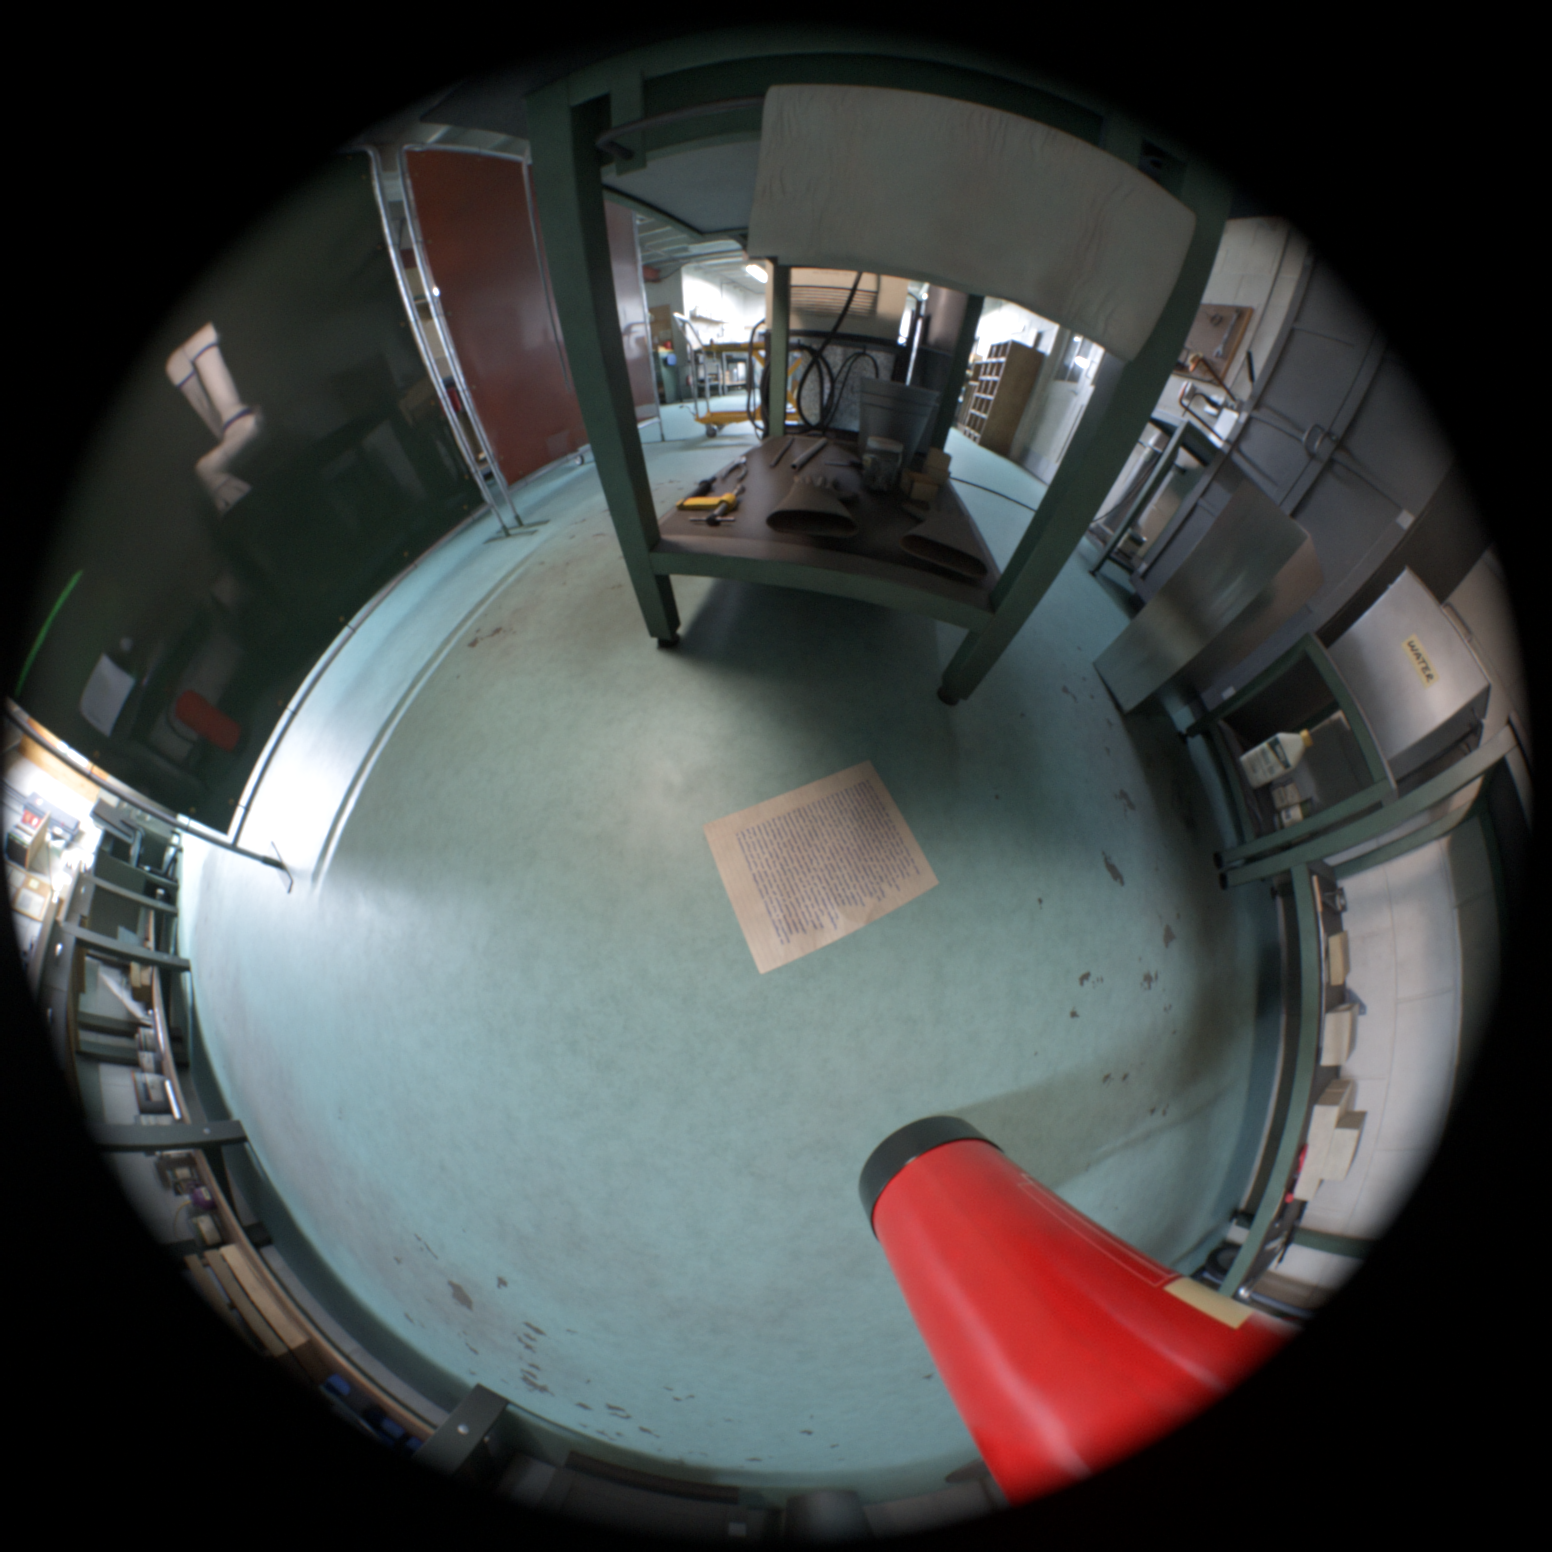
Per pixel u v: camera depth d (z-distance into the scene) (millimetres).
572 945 379
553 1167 233
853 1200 233
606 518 933
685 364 2992
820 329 578
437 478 552
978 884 421
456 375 363
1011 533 1003
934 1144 225
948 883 423
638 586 477
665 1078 313
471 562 885
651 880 423
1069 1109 256
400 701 575
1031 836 451
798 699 554
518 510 1114
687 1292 145
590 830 450
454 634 675
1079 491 192
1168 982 315
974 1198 133
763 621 644
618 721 533
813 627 638
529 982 352
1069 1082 277
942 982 365
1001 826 459
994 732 536
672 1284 152
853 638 627
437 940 359
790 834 453
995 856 438
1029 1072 296
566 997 348
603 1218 203
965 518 495
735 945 390
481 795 469
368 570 486
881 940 392
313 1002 247
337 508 304
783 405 725
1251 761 357
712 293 2226
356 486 322
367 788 468
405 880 394
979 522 1011
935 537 393
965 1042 327
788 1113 296
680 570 438
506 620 680
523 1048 310
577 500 1071
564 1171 233
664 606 516
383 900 373
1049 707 571
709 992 364
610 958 376
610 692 561
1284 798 303
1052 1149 229
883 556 415
